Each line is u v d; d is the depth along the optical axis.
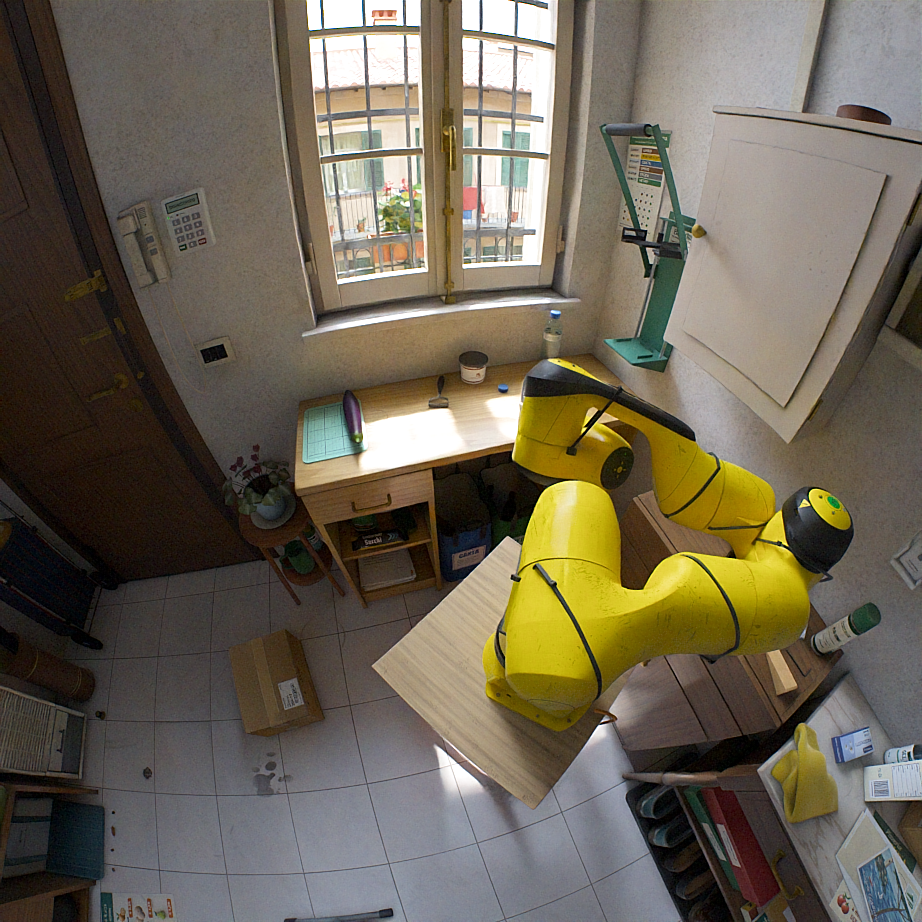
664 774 0.656
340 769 0.923
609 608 0.276
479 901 0.591
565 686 0.244
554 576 0.307
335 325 0.936
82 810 0.545
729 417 0.750
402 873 0.662
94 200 0.463
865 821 0.199
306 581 1.298
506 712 0.512
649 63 0.542
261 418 1.064
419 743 1.012
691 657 0.620
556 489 0.395
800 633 0.249
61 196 0.412
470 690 0.543
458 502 1.587
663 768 0.869
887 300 0.281
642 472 1.141
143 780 0.729
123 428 0.878
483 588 0.688
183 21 0.298
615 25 0.493
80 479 0.914
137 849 0.527
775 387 0.465
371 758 0.963
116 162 0.442
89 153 0.394
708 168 0.440
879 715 0.322
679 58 0.463
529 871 0.661
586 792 0.852
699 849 0.602
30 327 0.550
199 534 1.298
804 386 0.410
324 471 0.851
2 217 0.351
